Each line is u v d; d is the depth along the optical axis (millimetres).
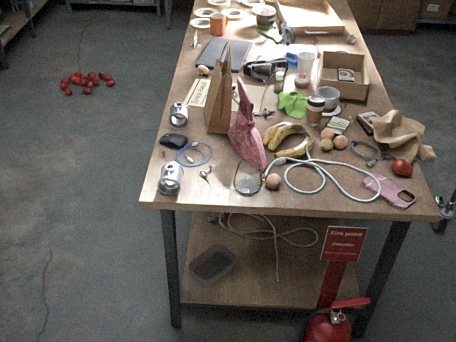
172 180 1408
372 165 1482
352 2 4022
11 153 2772
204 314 1950
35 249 2203
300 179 1437
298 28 2247
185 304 1788
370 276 2123
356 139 1610
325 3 2535
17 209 2408
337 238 1371
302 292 1804
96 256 2178
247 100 1366
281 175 1450
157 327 1899
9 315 1927
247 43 2156
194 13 2436
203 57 2033
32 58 3738
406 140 1486
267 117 1706
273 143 1530
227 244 1986
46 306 1964
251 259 1925
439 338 1888
